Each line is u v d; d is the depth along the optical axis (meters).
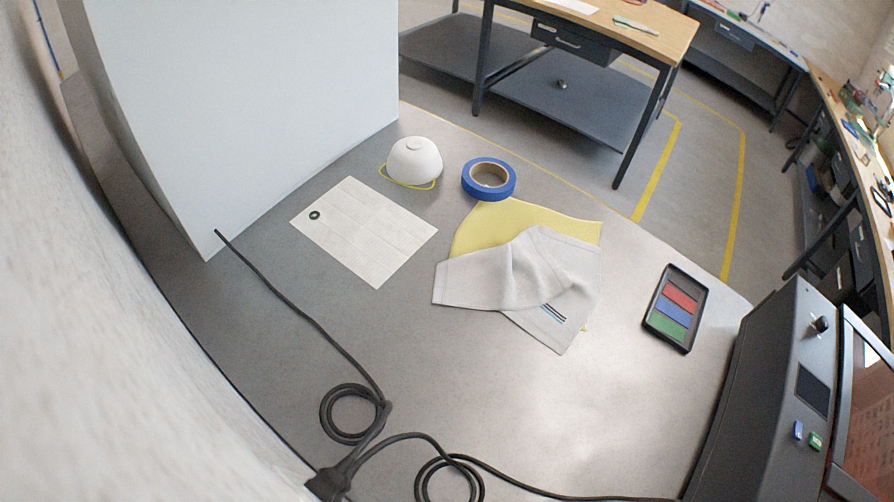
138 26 0.337
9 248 0.081
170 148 0.494
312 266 0.689
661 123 2.702
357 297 0.659
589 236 0.762
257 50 0.527
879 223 0.962
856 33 1.858
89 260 0.215
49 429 0.053
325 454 0.507
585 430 0.543
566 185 0.846
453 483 0.495
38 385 0.060
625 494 0.482
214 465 0.157
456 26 2.949
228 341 0.594
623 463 0.511
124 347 0.169
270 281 0.666
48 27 1.566
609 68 2.715
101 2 0.269
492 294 0.665
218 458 0.174
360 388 0.564
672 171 2.348
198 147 0.540
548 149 2.346
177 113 0.472
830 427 0.330
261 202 0.732
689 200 2.195
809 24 2.281
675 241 1.981
